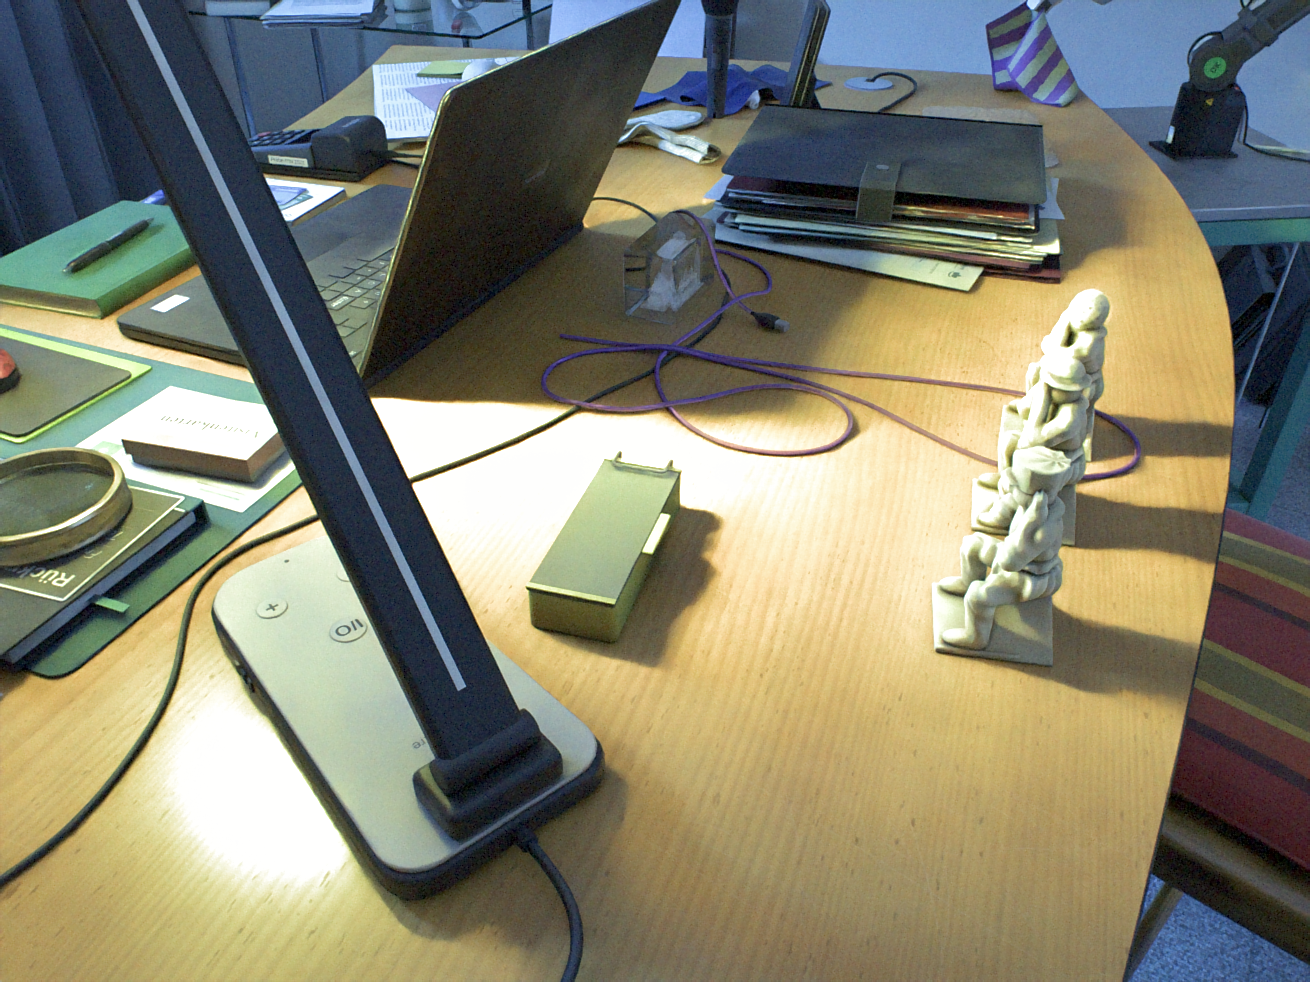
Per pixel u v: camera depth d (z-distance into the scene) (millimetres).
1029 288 979
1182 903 1285
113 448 740
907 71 1650
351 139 1182
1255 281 2238
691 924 445
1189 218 1130
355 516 448
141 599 610
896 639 590
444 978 425
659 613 606
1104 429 775
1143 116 1656
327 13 2341
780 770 513
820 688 558
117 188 3092
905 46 2479
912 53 2482
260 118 3193
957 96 1530
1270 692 893
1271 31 1377
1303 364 1486
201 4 3046
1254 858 812
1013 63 1517
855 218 1037
